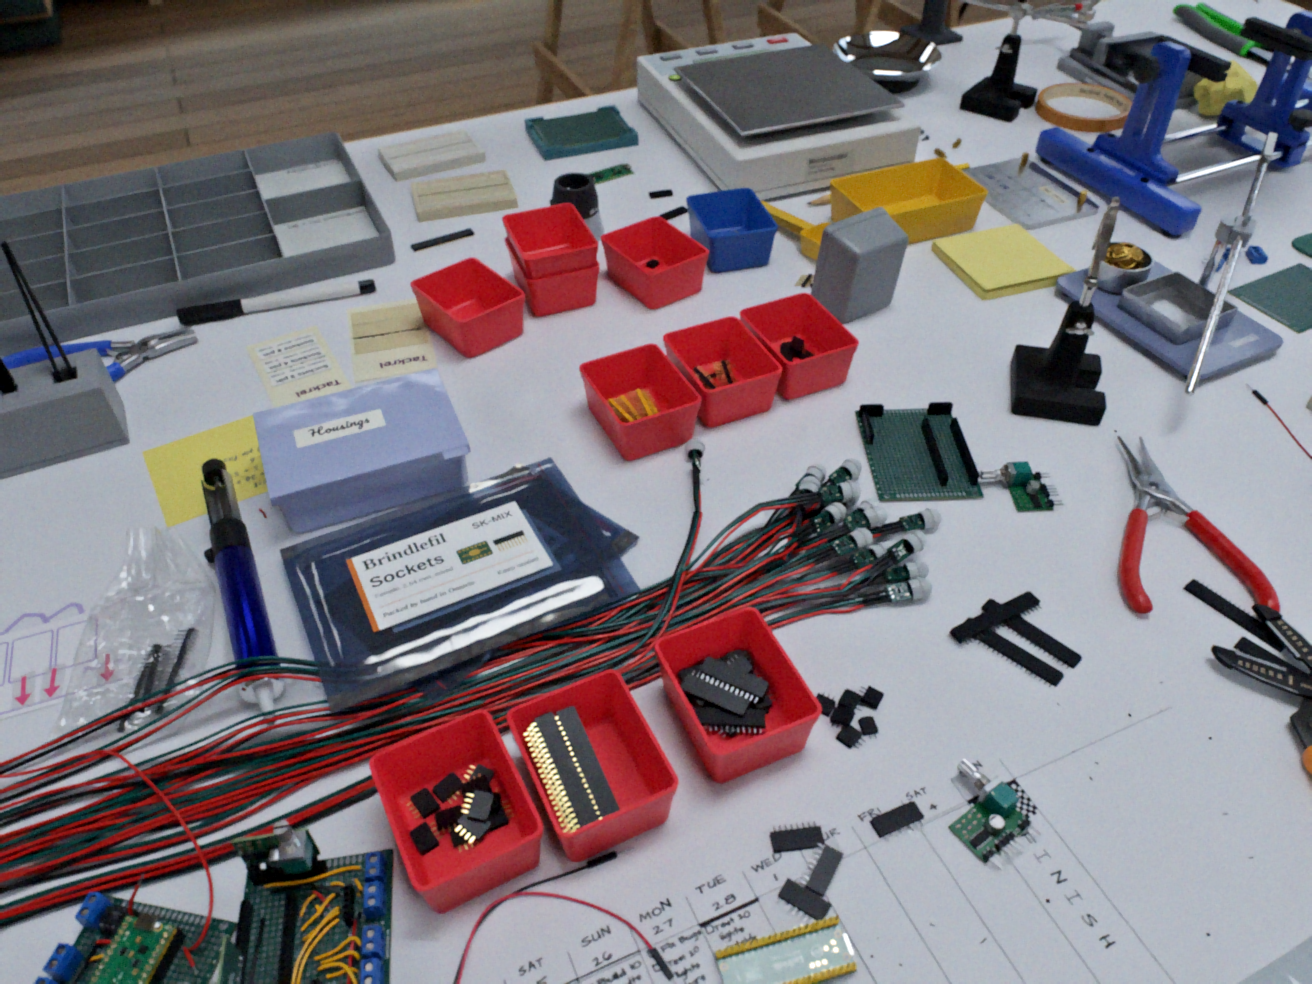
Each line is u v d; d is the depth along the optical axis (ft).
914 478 1.889
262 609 1.625
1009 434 1.992
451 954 1.273
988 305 2.324
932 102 3.153
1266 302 2.311
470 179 2.745
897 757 1.470
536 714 1.437
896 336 2.239
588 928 1.295
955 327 2.261
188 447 1.992
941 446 1.953
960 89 3.224
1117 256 2.261
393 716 1.511
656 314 2.313
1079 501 1.853
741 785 1.441
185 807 1.409
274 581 1.733
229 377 2.158
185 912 1.306
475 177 2.753
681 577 1.683
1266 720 1.508
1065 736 1.492
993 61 3.392
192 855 1.363
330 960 1.254
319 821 1.407
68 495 1.896
